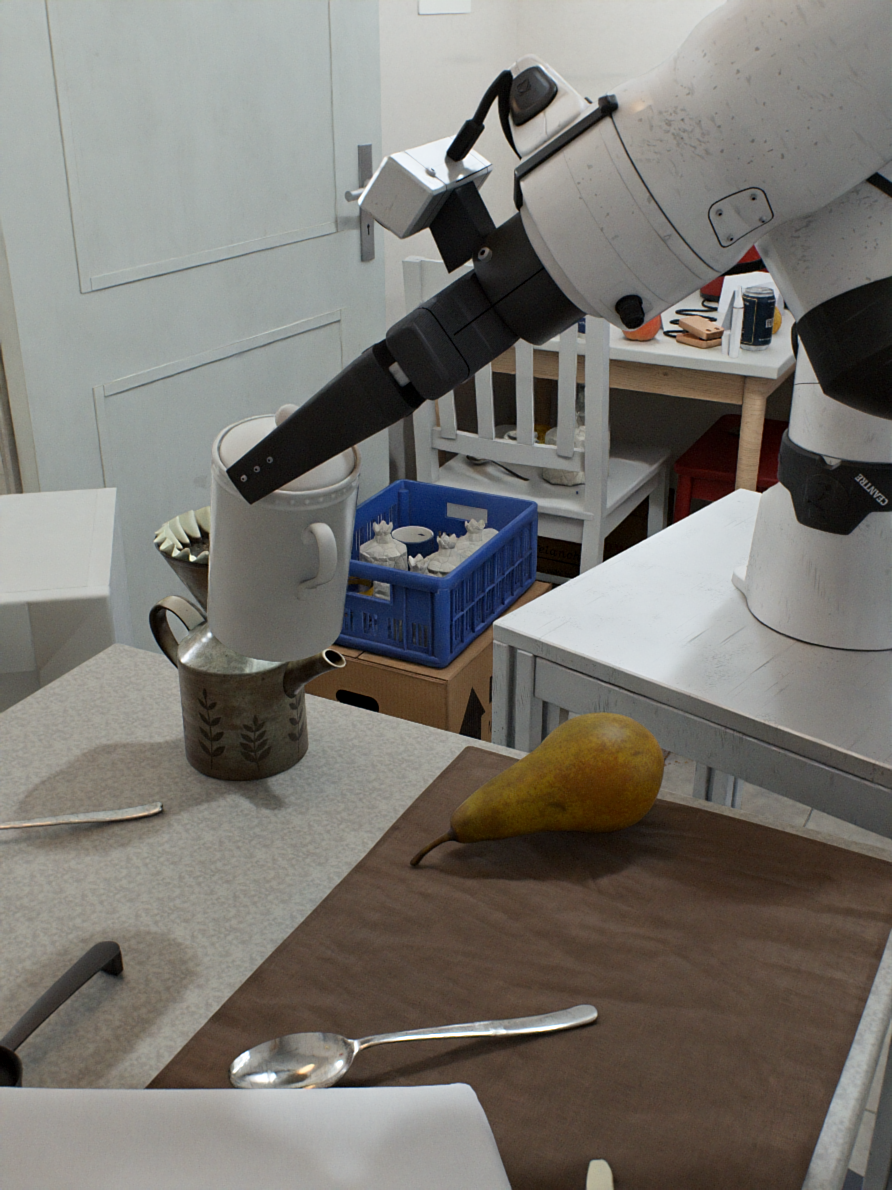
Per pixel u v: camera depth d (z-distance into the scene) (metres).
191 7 1.938
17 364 1.828
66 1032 0.660
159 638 0.893
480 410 2.534
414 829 0.818
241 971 0.701
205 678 0.840
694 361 2.489
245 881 0.772
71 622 1.471
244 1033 0.658
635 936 0.725
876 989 0.688
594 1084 0.627
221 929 0.733
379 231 2.467
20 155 1.741
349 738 0.919
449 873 0.776
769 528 1.001
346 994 0.684
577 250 0.516
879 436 0.904
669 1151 0.591
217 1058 0.643
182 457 2.147
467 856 0.791
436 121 2.865
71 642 1.481
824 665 0.937
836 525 0.935
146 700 0.968
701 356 2.490
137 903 0.753
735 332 2.457
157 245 1.990
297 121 2.197
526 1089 0.625
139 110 1.898
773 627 0.987
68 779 0.872
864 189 0.539
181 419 2.124
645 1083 0.628
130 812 0.831
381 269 2.501
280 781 0.869
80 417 1.938
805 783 0.863
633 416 3.371
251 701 0.845
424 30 2.743
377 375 0.541
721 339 2.556
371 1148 0.549
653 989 0.687
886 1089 0.901
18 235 1.768
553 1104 0.616
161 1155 0.523
